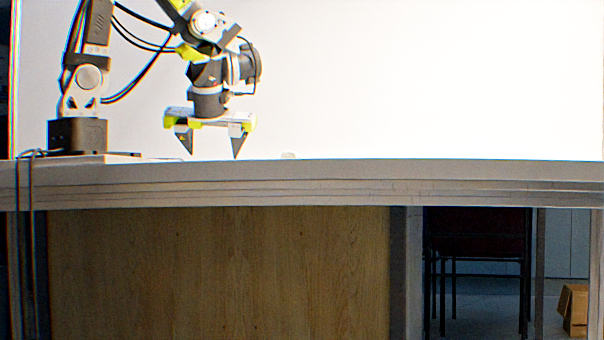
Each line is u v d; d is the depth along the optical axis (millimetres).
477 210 3690
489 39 1927
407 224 2362
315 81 1962
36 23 1967
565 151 1961
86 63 1219
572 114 1946
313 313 2366
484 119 1958
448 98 1954
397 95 1959
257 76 1412
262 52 1956
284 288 2359
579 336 4295
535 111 1949
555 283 6076
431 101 1957
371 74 1953
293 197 1150
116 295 2389
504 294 6108
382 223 2316
